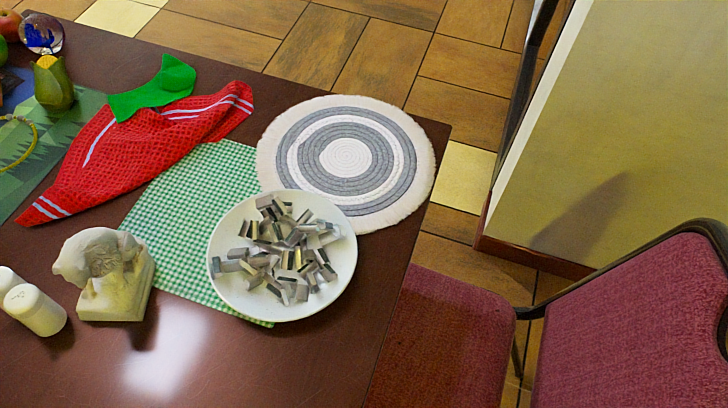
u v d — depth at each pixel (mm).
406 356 963
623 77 1006
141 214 802
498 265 1621
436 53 2208
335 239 755
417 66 2154
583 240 1445
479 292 1058
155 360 673
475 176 1825
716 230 661
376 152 887
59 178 833
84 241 603
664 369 613
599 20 932
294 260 754
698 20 875
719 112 996
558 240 1483
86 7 2296
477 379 948
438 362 959
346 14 2342
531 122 1243
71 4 2304
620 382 676
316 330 705
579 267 1532
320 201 791
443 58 2191
